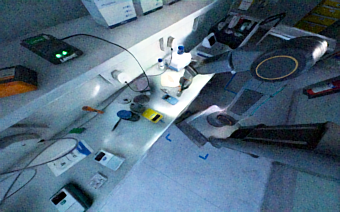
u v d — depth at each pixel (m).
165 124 0.593
